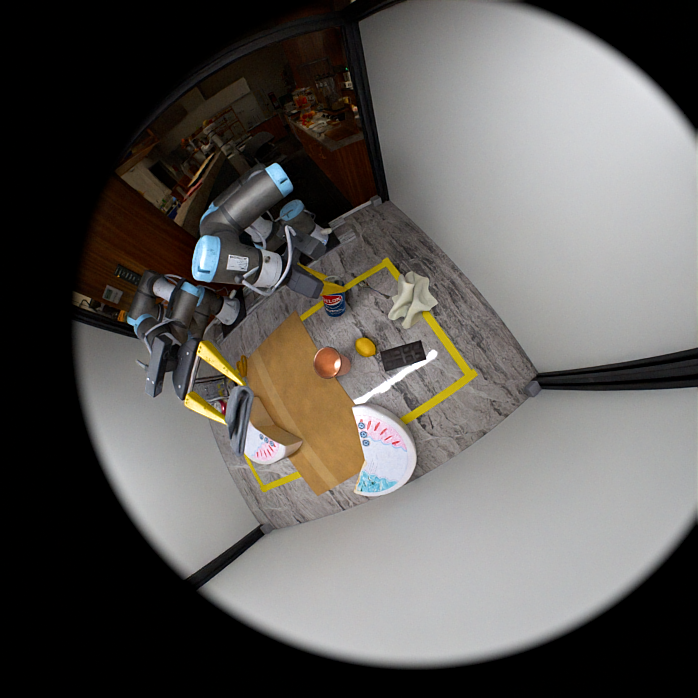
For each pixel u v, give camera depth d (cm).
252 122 299.1
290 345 59.4
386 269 65.9
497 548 12.8
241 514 35.1
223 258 15.7
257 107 261.4
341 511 43.2
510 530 14.7
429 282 63.8
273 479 45.9
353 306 62.6
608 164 10.4
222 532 22.5
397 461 39.9
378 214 74.0
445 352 57.5
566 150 13.7
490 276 51.3
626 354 21.2
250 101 225.3
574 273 25.8
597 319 25.3
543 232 27.0
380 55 16.3
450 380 55.2
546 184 20.2
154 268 41.7
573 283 27.1
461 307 61.1
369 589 11.4
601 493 10.5
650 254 11.7
